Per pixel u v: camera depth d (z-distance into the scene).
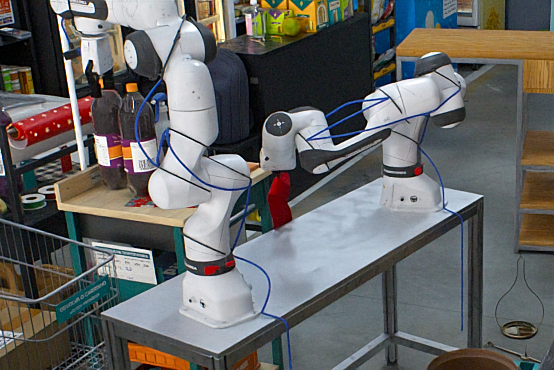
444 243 4.812
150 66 2.261
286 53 5.112
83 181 2.988
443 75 2.726
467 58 4.362
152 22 2.312
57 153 3.137
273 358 3.494
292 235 2.946
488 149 6.245
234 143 4.852
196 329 2.387
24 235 3.034
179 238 2.820
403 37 6.800
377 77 6.256
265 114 4.987
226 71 4.776
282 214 3.009
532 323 4.024
